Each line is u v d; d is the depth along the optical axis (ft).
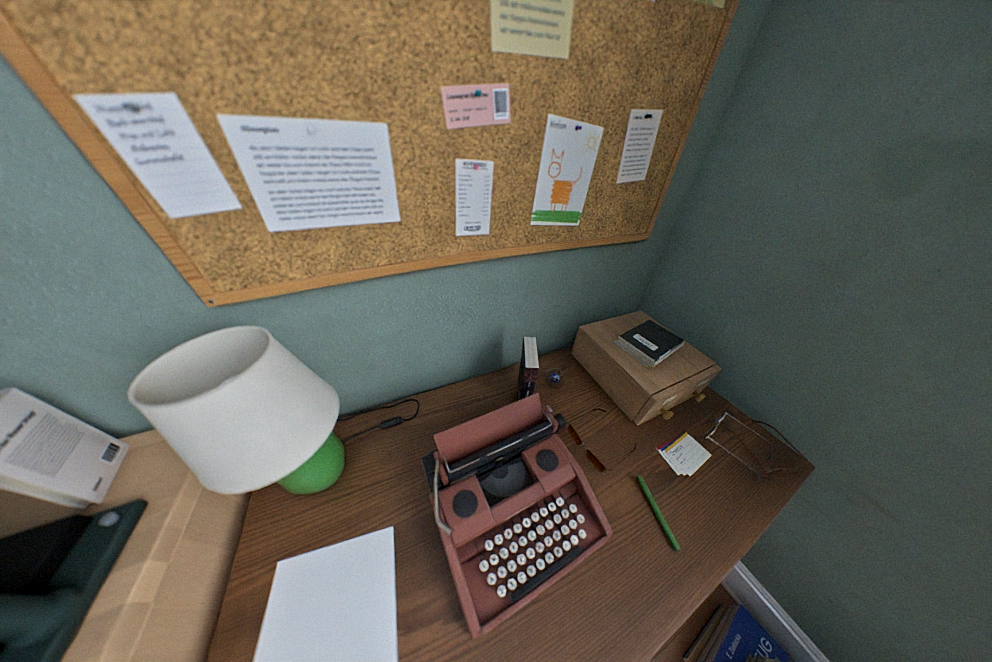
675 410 2.267
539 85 1.299
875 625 1.758
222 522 1.438
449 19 1.003
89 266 0.990
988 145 1.061
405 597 1.241
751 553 2.558
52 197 0.841
